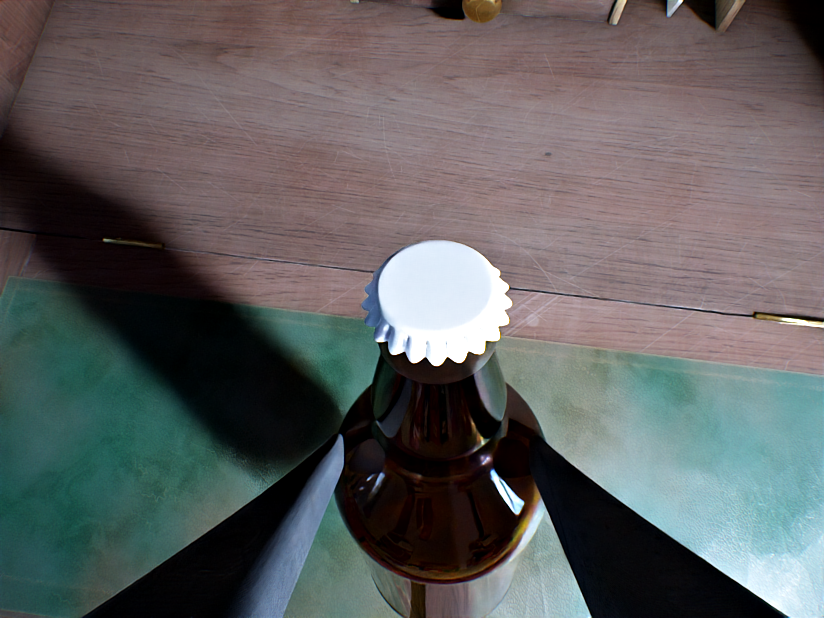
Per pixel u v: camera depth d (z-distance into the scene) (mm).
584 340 432
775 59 503
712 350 427
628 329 433
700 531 389
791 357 424
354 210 470
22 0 508
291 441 415
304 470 148
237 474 409
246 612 92
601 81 502
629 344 430
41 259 464
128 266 461
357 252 459
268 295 450
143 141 496
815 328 430
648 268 448
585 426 412
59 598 388
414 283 118
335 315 443
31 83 517
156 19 535
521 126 490
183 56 522
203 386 429
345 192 476
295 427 418
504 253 455
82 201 479
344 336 437
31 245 469
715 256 449
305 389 426
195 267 459
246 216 471
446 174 478
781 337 429
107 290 454
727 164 473
